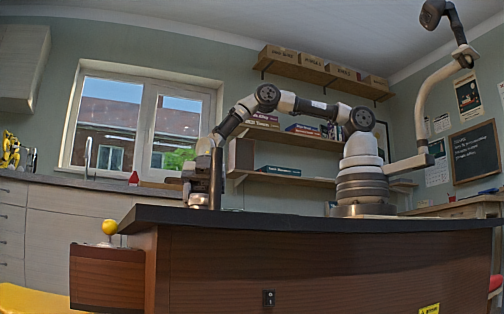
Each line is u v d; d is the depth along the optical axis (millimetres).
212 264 433
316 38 3009
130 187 1849
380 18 2618
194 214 409
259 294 447
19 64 2010
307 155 3072
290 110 916
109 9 2588
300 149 3058
